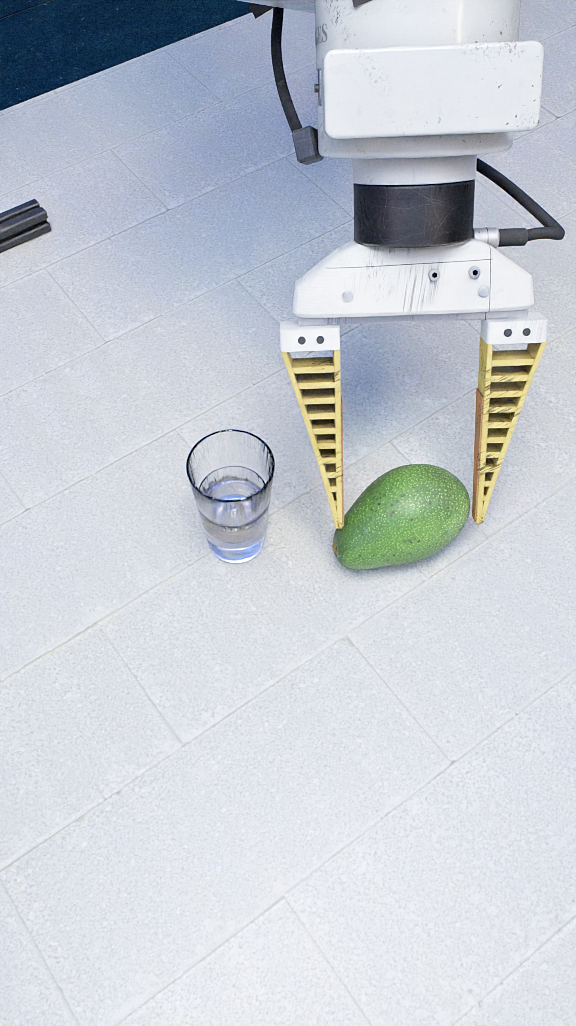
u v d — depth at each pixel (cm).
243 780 51.4
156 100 84.1
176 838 49.7
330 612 56.9
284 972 46.3
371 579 58.1
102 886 48.4
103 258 73.2
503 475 62.3
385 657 55.3
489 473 54.8
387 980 46.1
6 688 54.2
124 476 62.2
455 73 40.5
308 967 46.4
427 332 69.2
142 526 60.1
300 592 57.6
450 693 54.1
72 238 74.4
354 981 46.1
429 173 45.3
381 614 56.8
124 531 59.9
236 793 51.0
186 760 52.0
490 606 57.1
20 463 62.7
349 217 75.9
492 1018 45.3
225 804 50.7
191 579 58.0
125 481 61.9
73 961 46.5
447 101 40.9
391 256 48.4
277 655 55.3
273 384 66.5
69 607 57.0
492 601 57.3
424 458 63.0
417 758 52.1
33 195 77.1
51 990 45.8
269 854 49.3
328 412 52.5
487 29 41.9
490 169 51.2
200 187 77.8
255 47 88.5
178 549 59.2
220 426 64.4
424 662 55.1
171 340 68.6
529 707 53.7
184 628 56.3
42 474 62.2
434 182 45.5
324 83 40.7
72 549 59.2
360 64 40.3
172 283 71.8
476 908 47.9
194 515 60.5
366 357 67.8
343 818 50.3
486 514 60.7
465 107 41.0
